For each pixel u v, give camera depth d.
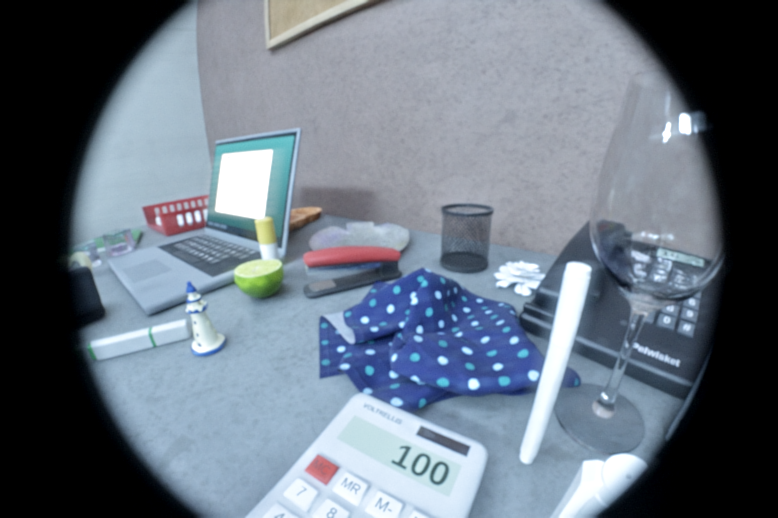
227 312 0.350
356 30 0.638
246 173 0.566
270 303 0.372
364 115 0.700
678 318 0.238
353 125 0.731
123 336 0.262
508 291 0.390
